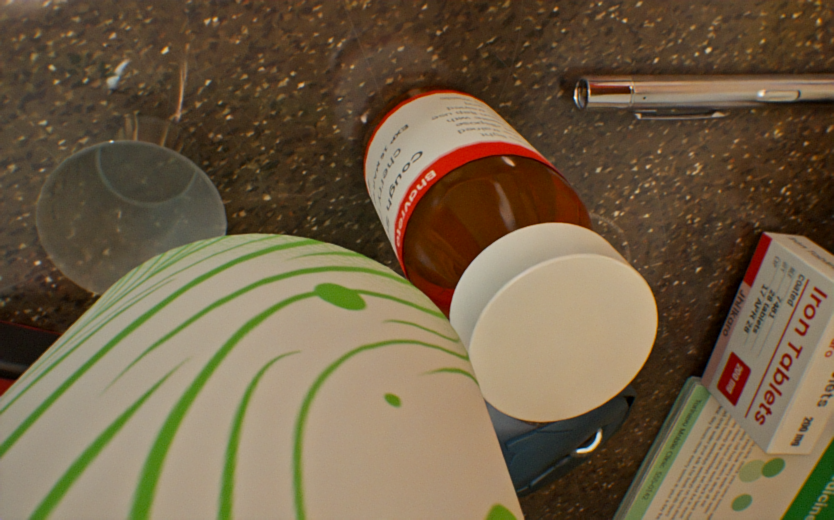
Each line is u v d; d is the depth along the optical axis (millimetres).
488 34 303
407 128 274
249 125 299
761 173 362
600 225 355
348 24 290
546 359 198
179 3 274
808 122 355
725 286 388
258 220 317
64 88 278
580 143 334
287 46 289
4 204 292
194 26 278
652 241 365
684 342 399
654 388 408
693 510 450
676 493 440
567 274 188
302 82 296
